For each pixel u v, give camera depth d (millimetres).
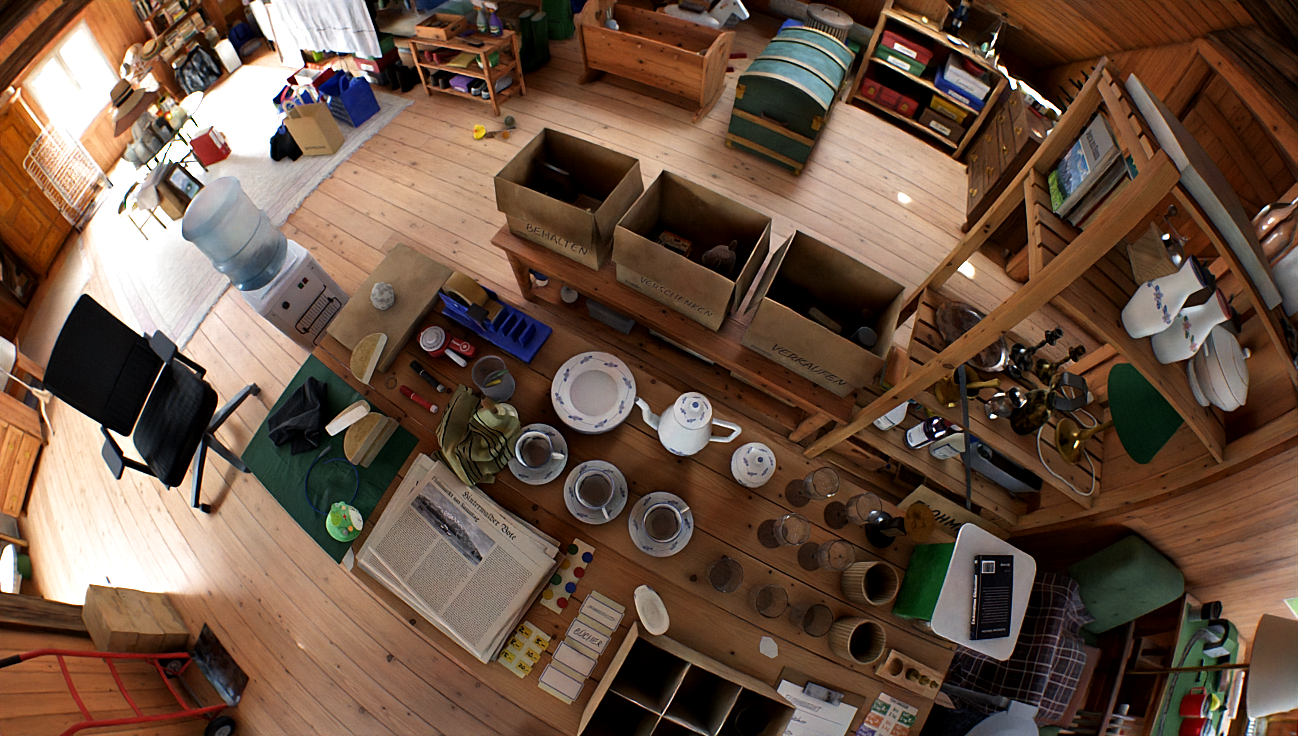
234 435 1730
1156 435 656
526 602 866
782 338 1298
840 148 2608
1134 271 645
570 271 1592
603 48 2439
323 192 2373
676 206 1535
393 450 1003
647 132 2575
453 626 825
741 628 868
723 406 1876
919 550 897
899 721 760
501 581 871
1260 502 363
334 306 1414
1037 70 2354
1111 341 573
